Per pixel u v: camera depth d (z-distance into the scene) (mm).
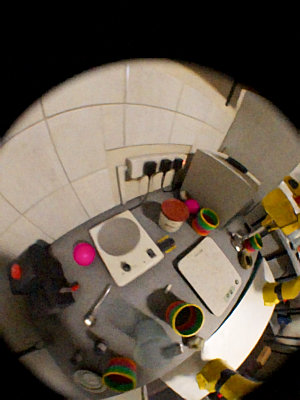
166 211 271
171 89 80
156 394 359
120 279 204
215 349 262
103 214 327
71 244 265
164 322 213
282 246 739
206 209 319
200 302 245
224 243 345
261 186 309
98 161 181
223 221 326
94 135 124
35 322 129
